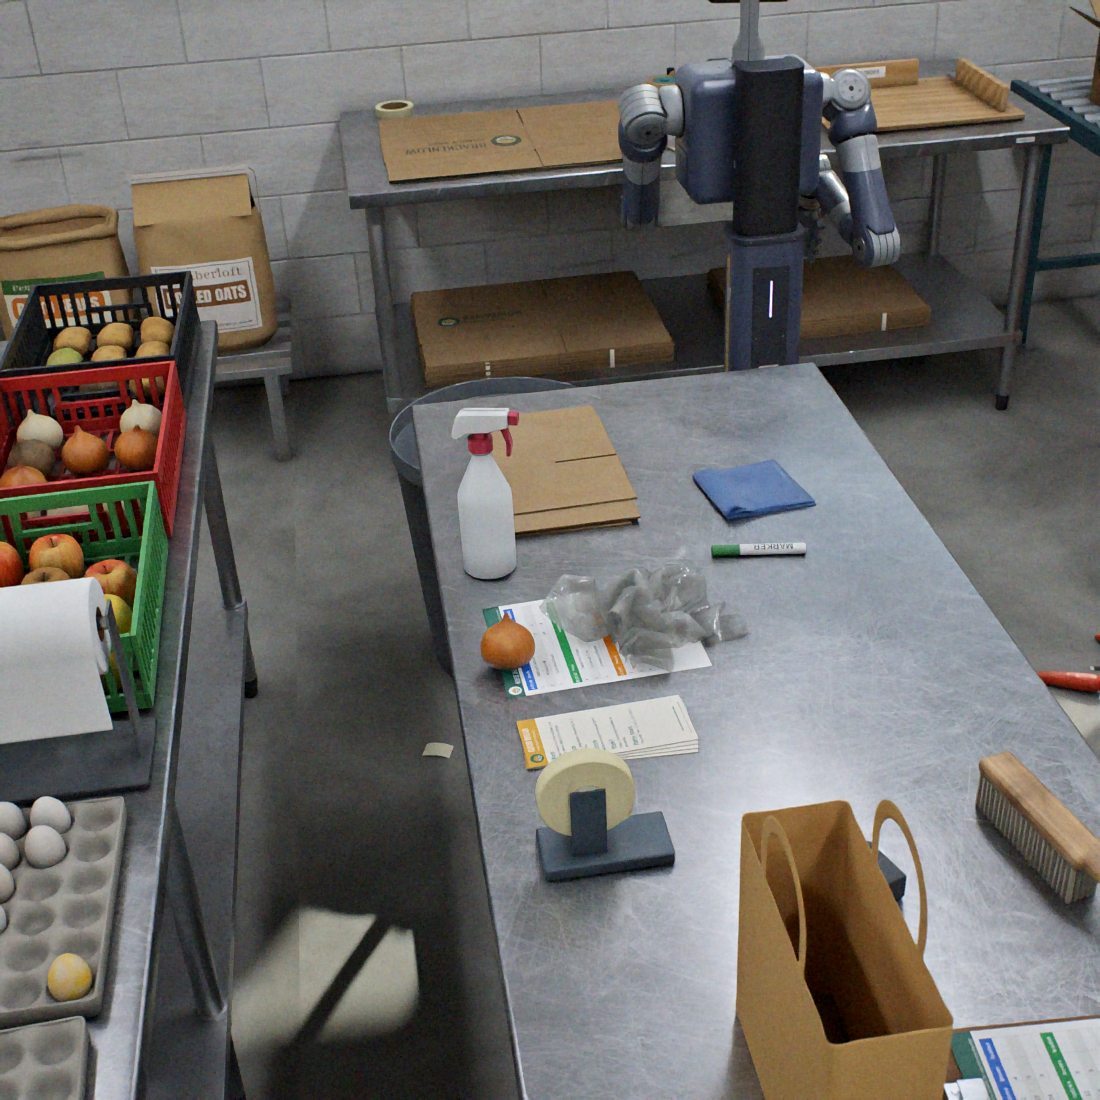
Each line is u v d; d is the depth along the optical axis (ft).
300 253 15.020
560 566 7.284
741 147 10.065
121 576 6.709
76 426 7.887
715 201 10.562
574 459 8.099
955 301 14.696
